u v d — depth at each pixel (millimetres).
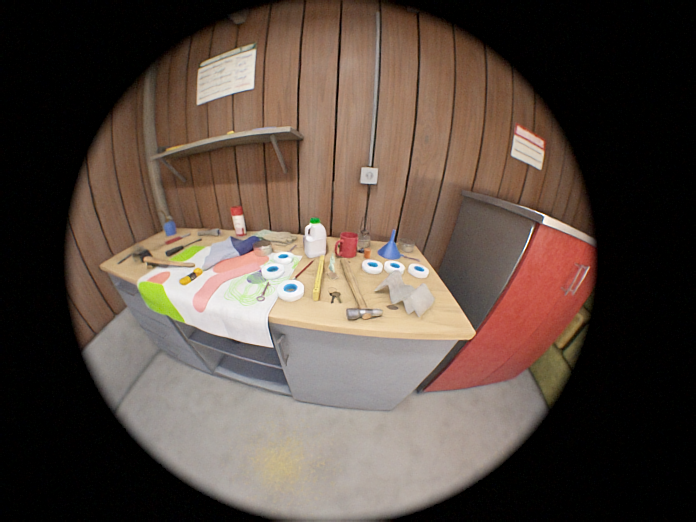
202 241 845
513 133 541
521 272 405
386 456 604
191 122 729
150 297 481
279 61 556
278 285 508
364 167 751
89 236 492
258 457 571
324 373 595
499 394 781
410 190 815
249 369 965
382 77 564
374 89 593
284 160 821
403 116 646
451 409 788
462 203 751
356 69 558
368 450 643
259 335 449
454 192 779
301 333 476
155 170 856
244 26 422
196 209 1024
